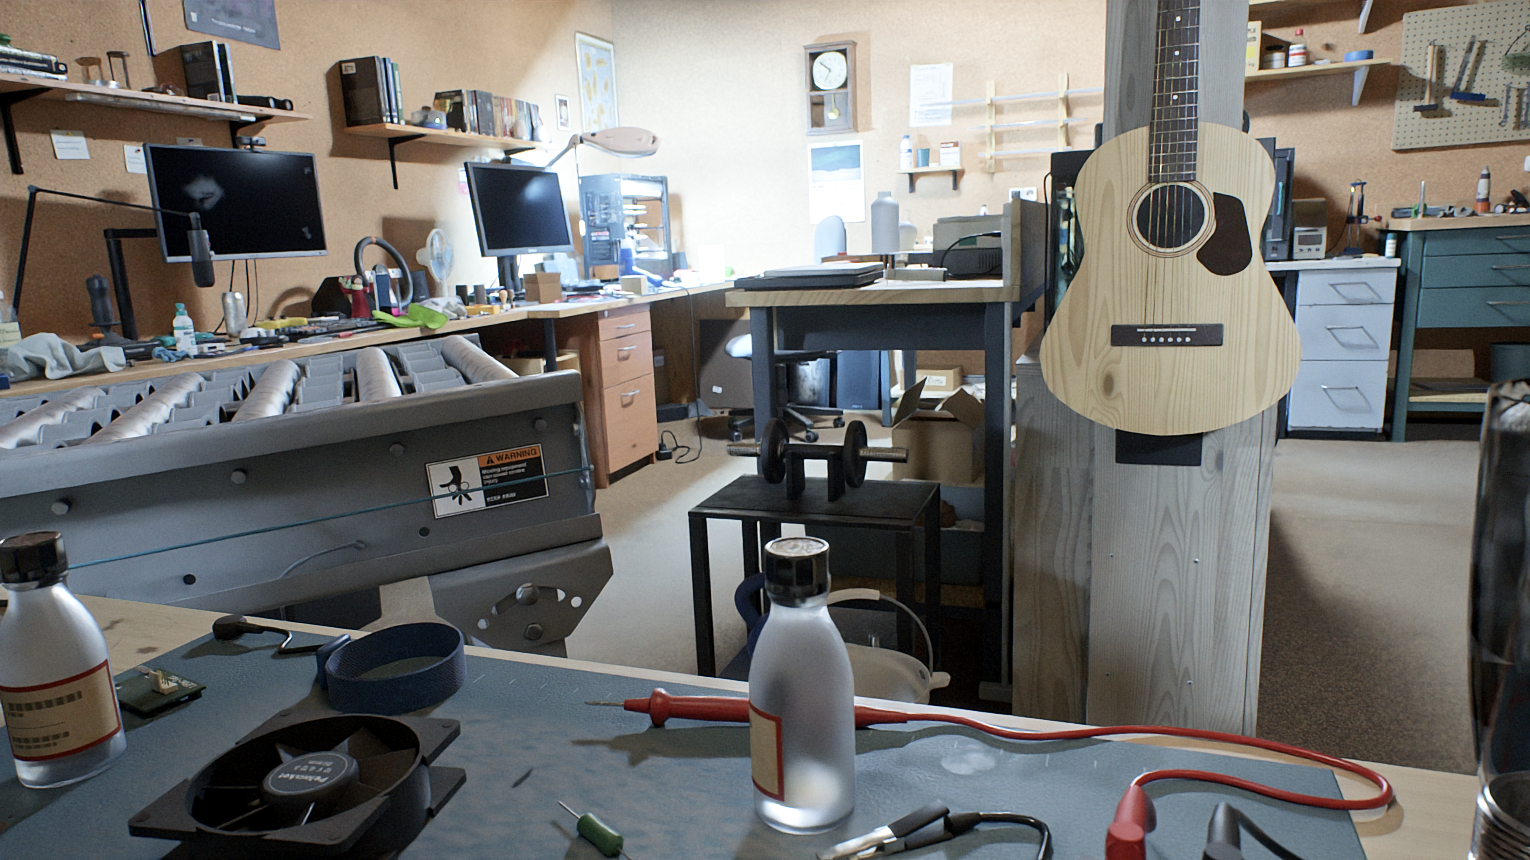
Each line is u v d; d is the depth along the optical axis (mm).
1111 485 1485
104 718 397
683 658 2272
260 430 984
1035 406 1526
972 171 4928
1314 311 3980
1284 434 4130
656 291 4137
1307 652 2141
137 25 2852
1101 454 1481
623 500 3683
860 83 5038
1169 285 1298
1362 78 4141
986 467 1930
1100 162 1309
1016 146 4828
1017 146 4827
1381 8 4188
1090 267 1331
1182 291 1293
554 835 341
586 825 336
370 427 1023
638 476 4046
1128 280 1316
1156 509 1469
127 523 994
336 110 3574
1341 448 3933
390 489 1086
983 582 2087
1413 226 3790
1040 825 327
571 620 1112
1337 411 4024
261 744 371
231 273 2902
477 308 3328
